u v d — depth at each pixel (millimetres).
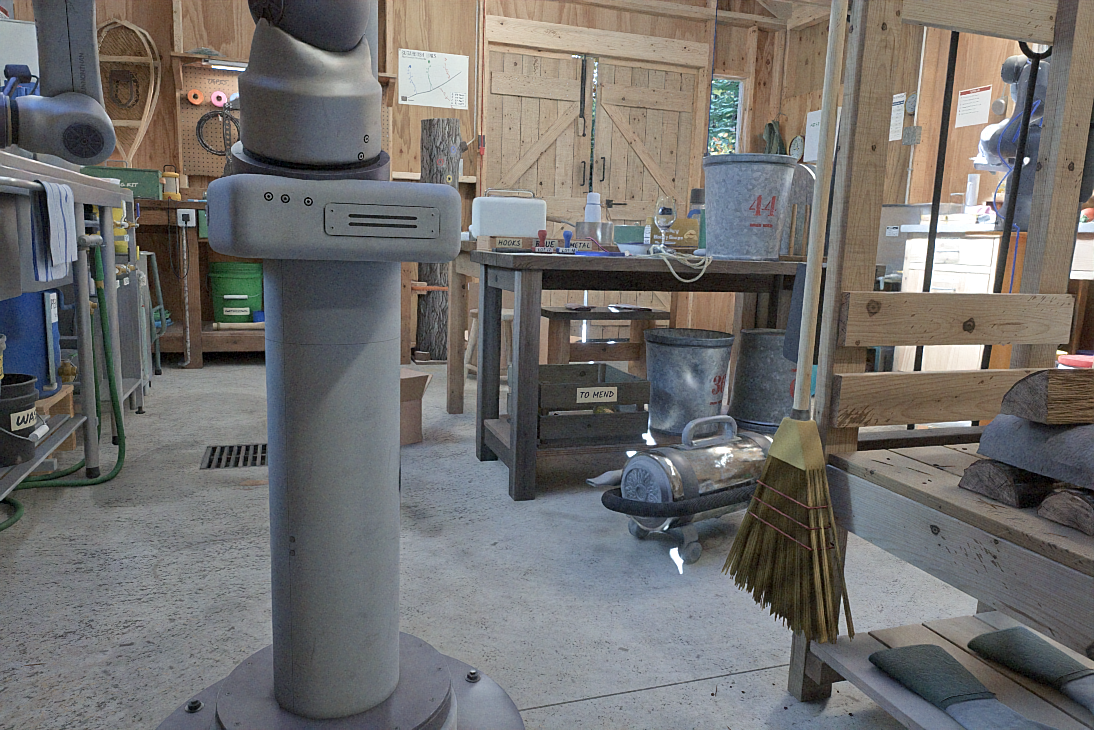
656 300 5817
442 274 4565
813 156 5200
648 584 1731
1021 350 1351
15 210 1725
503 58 5155
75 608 1534
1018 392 984
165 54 4514
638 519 1873
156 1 4456
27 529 1920
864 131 1152
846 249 1177
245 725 970
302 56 701
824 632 1152
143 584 1646
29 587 1615
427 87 5016
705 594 1691
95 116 941
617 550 1916
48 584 1631
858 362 1219
